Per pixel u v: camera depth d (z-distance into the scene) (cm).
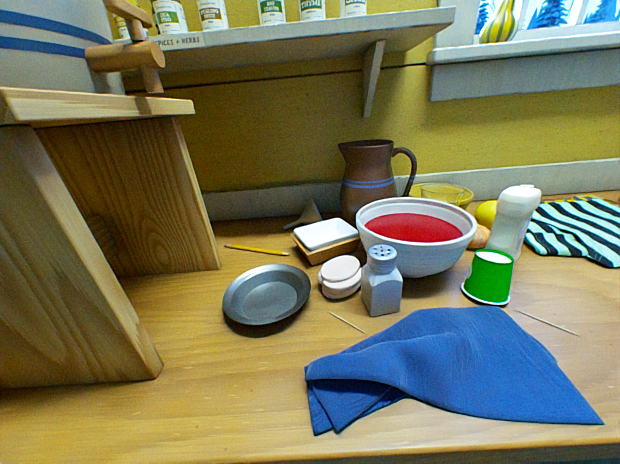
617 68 55.8
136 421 25.1
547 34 65.5
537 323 31.8
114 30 53.0
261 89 58.3
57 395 28.3
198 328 35.6
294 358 30.1
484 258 35.1
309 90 58.5
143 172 39.9
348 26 37.3
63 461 22.6
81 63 23.5
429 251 33.3
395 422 23.2
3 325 24.8
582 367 26.4
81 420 25.7
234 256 53.1
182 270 48.7
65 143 37.8
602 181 67.2
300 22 37.0
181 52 39.7
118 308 24.6
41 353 26.7
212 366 30.0
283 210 70.0
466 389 24.9
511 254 36.0
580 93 59.4
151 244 46.0
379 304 33.9
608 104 60.6
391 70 56.8
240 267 49.0
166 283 46.2
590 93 59.4
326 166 66.6
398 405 24.5
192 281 46.1
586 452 21.6
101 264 23.1
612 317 31.7
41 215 19.5
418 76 57.4
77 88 23.5
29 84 20.7
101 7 26.1
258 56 47.3
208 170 66.7
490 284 33.9
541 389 24.5
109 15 51.8
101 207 42.5
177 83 57.5
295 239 50.2
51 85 21.8
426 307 35.7
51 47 21.3
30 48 20.2
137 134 37.3
